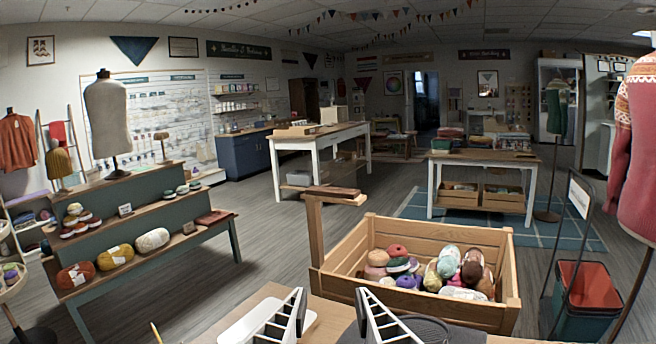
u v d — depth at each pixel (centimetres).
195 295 194.3
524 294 154.8
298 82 670.8
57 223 150.0
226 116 528.7
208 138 496.3
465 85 759.4
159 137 207.1
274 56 635.2
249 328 65.0
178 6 330.6
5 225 115.8
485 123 440.1
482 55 709.0
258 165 544.6
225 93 495.4
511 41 654.2
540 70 629.3
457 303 73.3
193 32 444.6
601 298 98.0
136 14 319.7
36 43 232.4
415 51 809.4
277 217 337.5
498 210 254.2
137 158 378.6
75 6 232.6
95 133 162.5
